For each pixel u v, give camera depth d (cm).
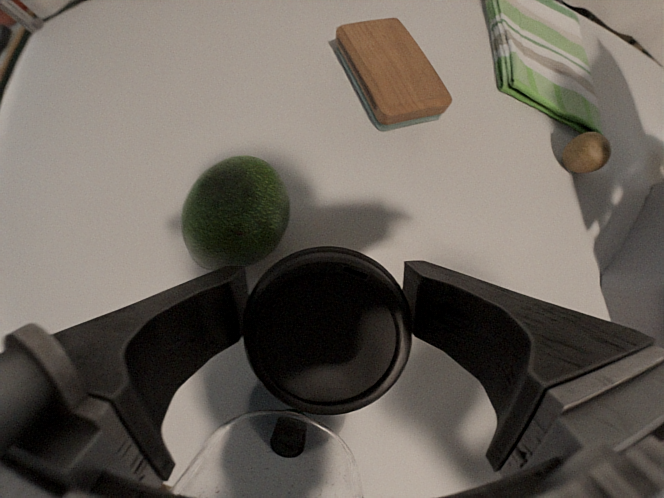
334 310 7.8
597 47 18.7
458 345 7.0
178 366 6.1
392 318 7.8
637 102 18.3
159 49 19.8
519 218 18.3
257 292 7.8
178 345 6.2
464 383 17.9
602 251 17.9
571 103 16.8
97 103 19.8
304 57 19.2
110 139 19.5
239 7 19.7
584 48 18.7
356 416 18.1
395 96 15.5
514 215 18.3
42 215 19.5
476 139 18.6
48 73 20.5
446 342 7.6
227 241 11.5
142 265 18.9
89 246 19.1
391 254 18.4
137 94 19.6
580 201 18.1
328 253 8.4
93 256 19.0
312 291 7.9
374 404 18.1
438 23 19.1
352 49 15.9
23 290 19.3
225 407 18.3
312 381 7.9
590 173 18.2
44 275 19.2
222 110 19.2
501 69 18.2
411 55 15.6
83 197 19.3
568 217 18.1
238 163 11.3
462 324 6.8
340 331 7.9
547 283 18.0
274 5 19.6
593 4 17.7
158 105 19.4
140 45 19.9
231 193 10.8
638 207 17.9
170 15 20.0
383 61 15.6
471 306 6.4
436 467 17.6
